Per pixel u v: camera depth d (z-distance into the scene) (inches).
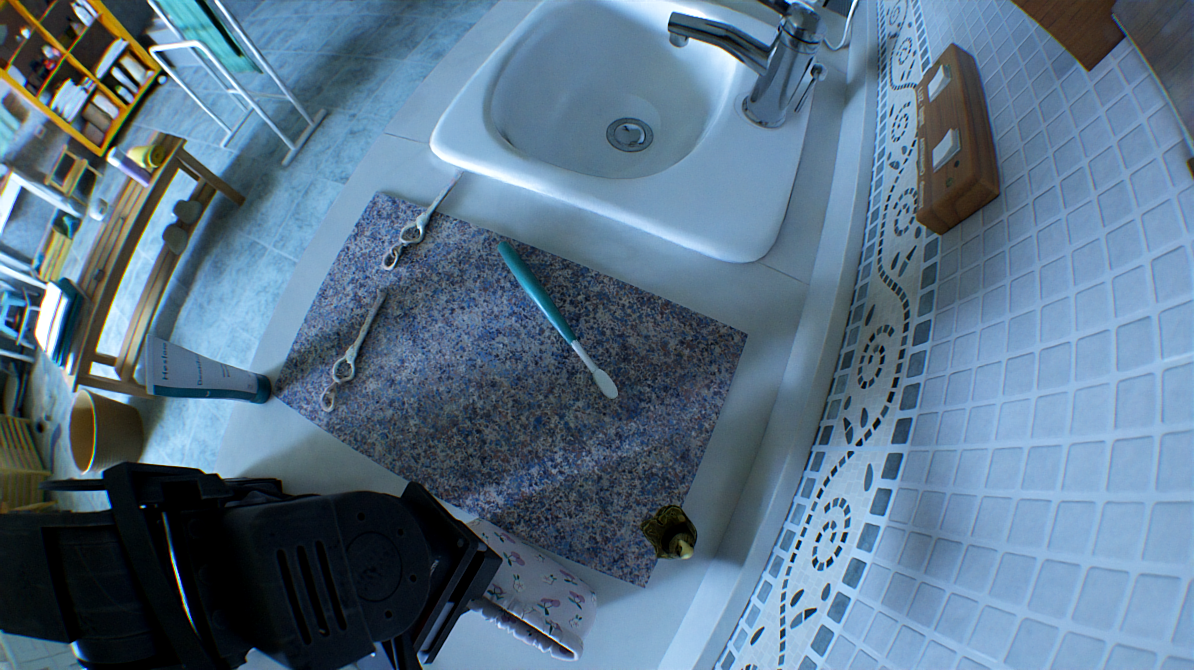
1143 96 2.01
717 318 15.54
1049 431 3.89
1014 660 2.66
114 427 38.83
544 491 14.07
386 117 57.78
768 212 15.78
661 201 15.79
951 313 7.39
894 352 9.33
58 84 32.21
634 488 14.12
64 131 43.79
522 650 12.83
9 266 37.91
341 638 3.77
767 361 15.20
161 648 2.78
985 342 6.03
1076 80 3.61
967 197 6.89
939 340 7.58
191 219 47.14
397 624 4.86
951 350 7.05
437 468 14.18
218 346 49.42
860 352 11.17
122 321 50.22
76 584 2.03
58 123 37.05
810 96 17.40
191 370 10.55
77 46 33.92
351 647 3.83
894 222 11.33
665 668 11.99
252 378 13.60
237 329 50.02
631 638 12.98
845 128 16.94
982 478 5.00
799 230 16.41
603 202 15.78
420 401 14.69
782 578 9.86
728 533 13.42
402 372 14.91
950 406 6.53
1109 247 3.21
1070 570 2.58
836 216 15.11
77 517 2.38
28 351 48.14
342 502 4.93
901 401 8.30
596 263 15.96
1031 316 4.90
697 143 17.48
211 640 3.41
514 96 19.06
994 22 6.24
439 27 62.92
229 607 3.83
